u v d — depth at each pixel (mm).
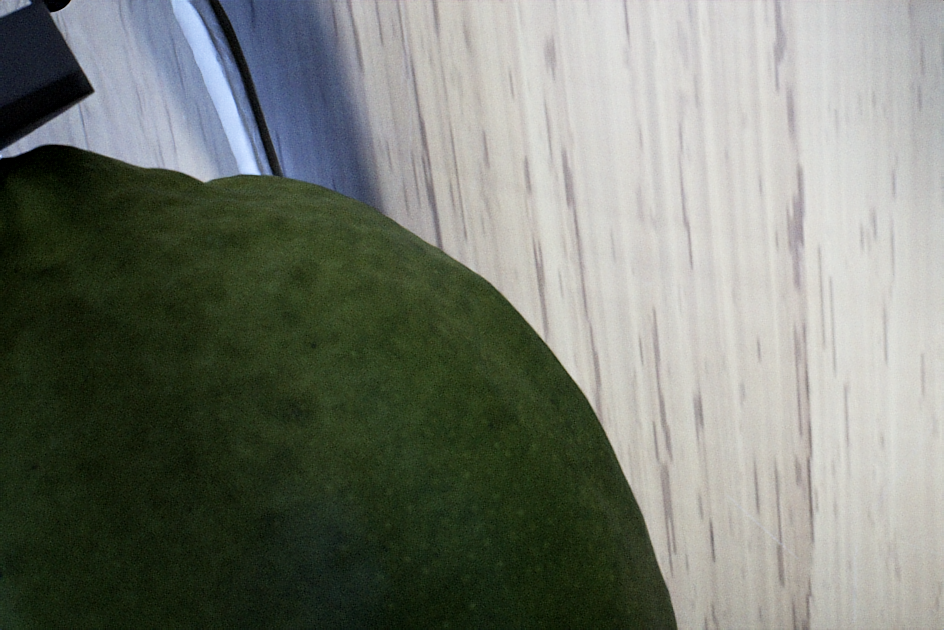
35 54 143
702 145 258
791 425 271
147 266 139
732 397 274
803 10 242
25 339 137
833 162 250
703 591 292
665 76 256
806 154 251
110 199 146
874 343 258
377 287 142
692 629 297
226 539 129
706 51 251
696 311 270
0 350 137
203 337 135
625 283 274
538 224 277
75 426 132
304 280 140
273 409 133
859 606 279
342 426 134
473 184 279
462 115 275
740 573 287
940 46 236
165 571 128
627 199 267
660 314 273
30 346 136
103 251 141
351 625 130
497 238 281
